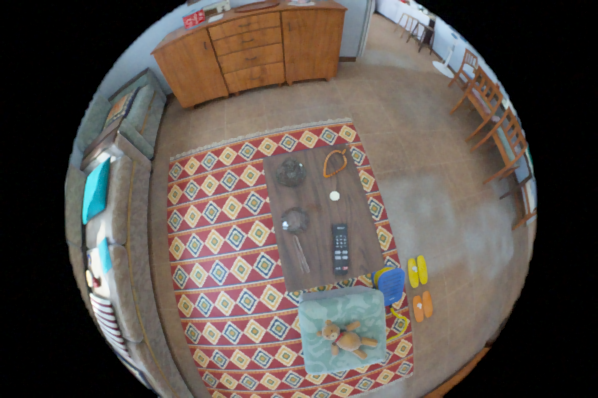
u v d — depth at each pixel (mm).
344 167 783
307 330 755
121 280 756
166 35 830
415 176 1349
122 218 897
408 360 961
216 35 880
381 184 1329
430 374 888
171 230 1238
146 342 741
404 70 1753
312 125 1467
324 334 691
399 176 1347
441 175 1355
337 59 1319
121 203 906
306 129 1452
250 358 1002
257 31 951
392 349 1002
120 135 886
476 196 1305
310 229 715
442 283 1121
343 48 1564
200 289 1129
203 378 923
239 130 1466
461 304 1058
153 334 854
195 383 900
